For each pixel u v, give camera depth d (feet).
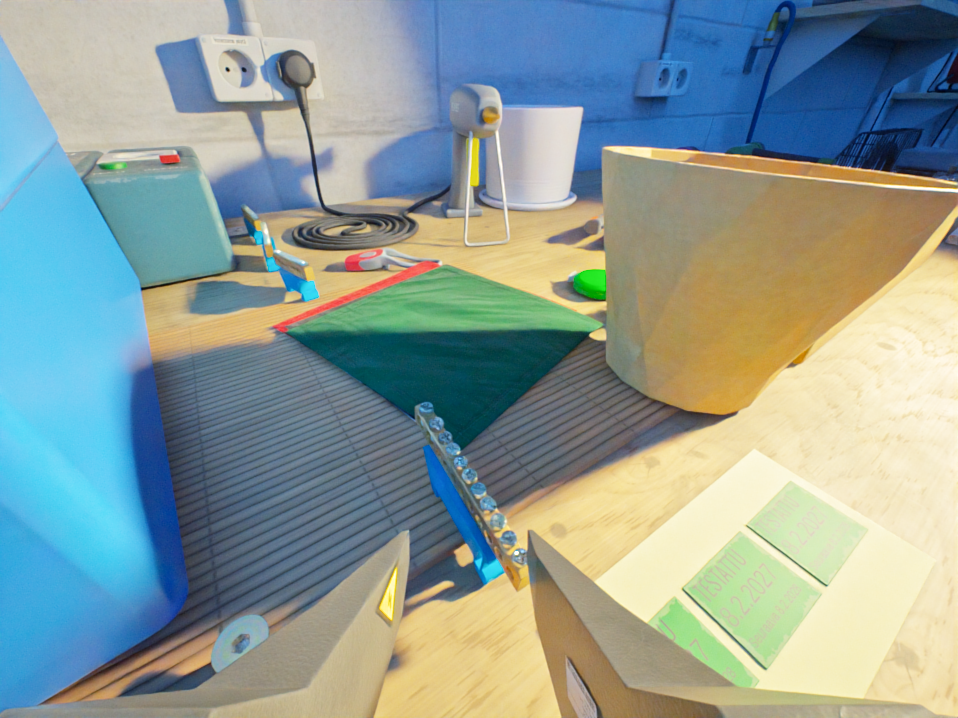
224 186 1.889
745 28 3.379
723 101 3.676
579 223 1.828
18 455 0.280
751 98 3.895
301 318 1.019
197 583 0.480
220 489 0.592
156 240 1.144
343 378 0.820
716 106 3.653
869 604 0.472
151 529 0.414
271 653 0.209
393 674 0.418
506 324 0.981
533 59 2.452
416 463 0.634
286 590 0.473
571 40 2.534
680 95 3.108
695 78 3.327
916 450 0.679
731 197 0.488
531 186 1.966
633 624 0.233
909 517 0.572
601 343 0.935
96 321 0.562
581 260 1.432
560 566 0.302
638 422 0.713
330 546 0.519
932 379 0.845
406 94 2.144
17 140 0.576
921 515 0.575
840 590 0.485
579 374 0.833
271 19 1.707
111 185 1.040
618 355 0.785
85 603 0.347
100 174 1.061
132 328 0.764
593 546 0.535
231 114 1.781
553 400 0.763
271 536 0.530
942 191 0.440
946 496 0.602
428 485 0.599
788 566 0.509
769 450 0.678
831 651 0.432
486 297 1.108
